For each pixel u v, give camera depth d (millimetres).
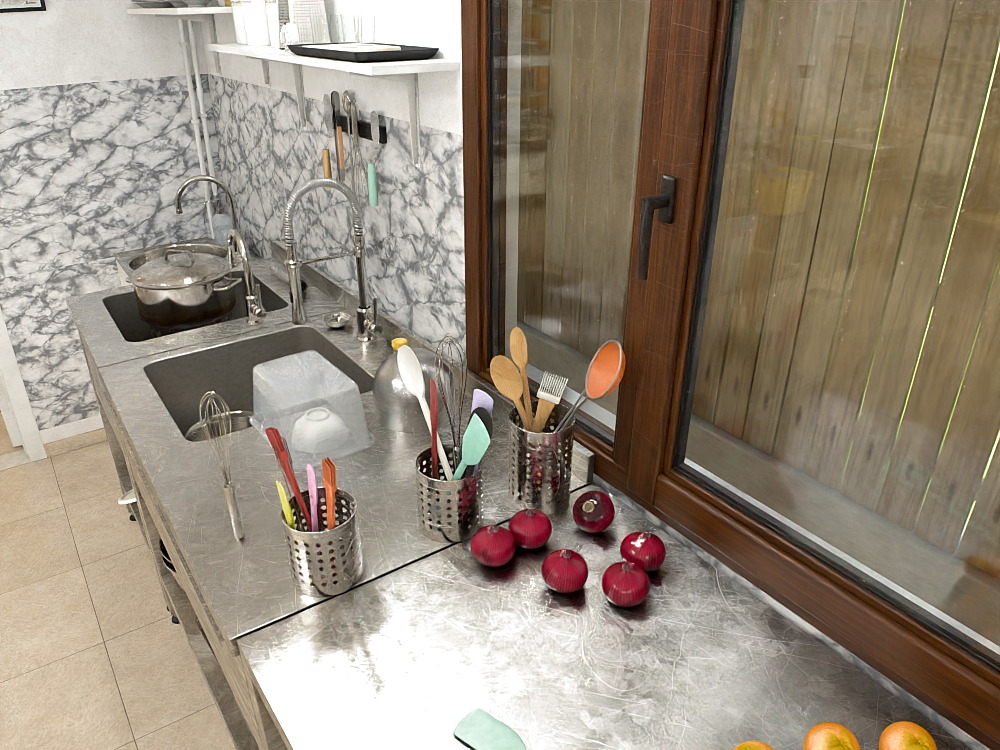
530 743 966
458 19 1478
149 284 2191
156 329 2281
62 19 2608
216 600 1193
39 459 3146
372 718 998
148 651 2225
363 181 1963
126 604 2399
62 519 2788
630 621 1160
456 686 1048
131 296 2459
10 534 2702
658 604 1193
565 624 1154
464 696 1033
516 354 1423
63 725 1980
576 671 1072
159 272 2218
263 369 2174
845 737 899
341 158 2045
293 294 1924
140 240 3062
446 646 1114
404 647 1111
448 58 1543
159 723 1998
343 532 1167
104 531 2729
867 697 1024
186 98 2958
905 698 1024
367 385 1946
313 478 1120
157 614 2363
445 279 1796
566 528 1365
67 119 2739
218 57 2790
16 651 2207
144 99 2869
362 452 1588
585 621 1160
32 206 2780
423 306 1927
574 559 1201
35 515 2807
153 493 1508
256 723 1229
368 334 2088
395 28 1685
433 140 1674
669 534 1360
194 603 1572
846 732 907
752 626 1148
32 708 2025
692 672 1070
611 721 996
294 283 1910
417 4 1585
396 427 1660
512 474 1398
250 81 2573
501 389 1381
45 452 3152
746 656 1095
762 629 1143
